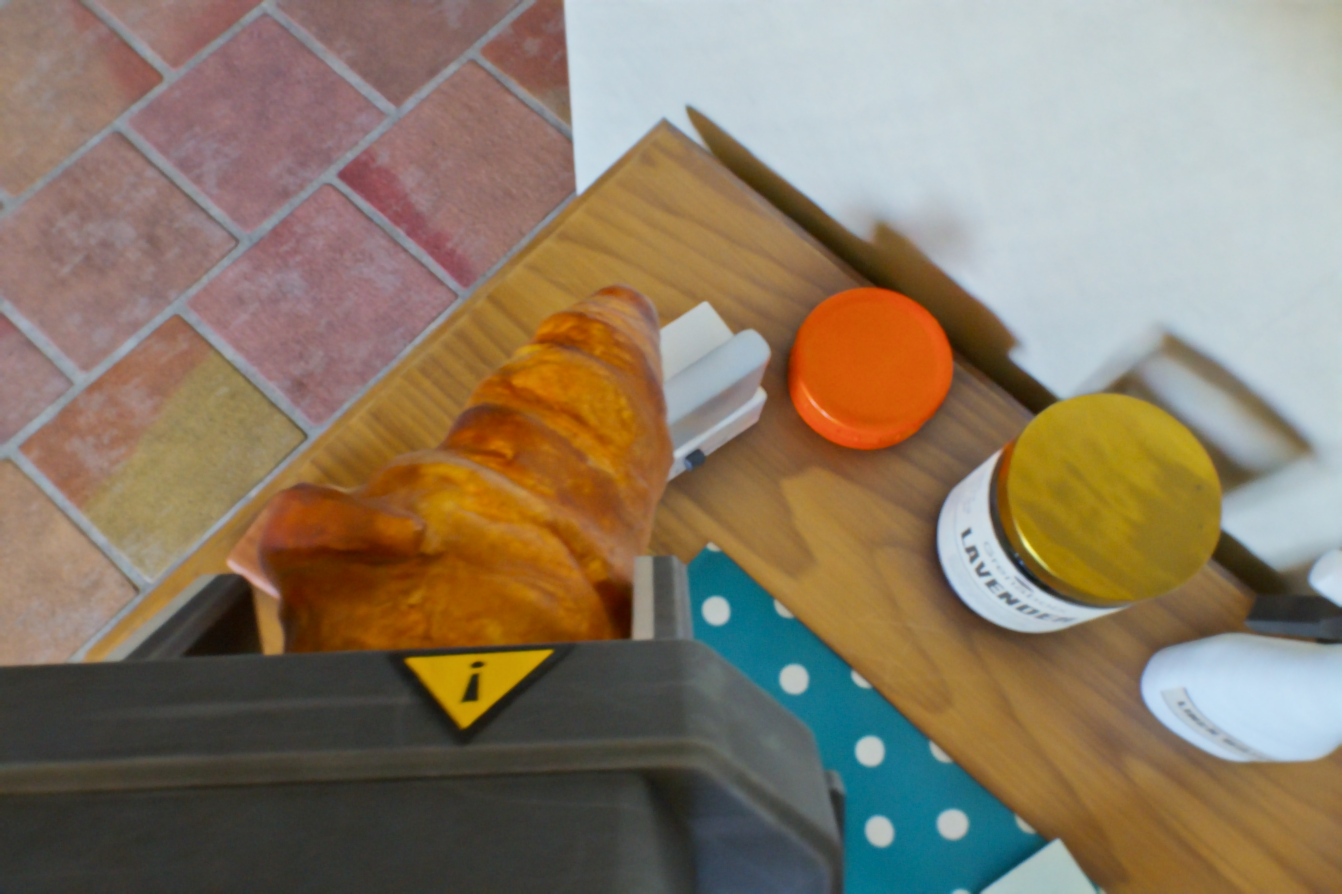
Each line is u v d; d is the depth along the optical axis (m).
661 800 0.117
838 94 0.536
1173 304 0.478
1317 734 0.452
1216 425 0.520
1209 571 0.566
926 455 0.579
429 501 0.190
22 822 0.114
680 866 0.112
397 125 1.486
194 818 0.113
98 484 1.333
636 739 0.119
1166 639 0.556
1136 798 0.533
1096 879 0.522
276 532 0.193
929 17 0.452
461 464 0.199
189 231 1.432
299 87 1.499
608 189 0.618
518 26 1.537
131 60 1.502
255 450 1.351
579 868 0.104
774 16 0.525
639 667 0.133
